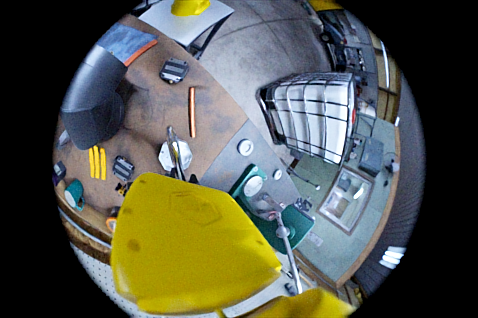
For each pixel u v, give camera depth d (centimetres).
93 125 7.1
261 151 53.9
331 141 89.9
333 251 102.5
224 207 8.5
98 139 10.4
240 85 119.5
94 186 16.3
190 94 27.3
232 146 44.3
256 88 131.9
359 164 132.1
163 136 29.2
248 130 45.2
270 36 97.9
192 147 35.9
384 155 92.7
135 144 24.6
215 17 20.3
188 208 6.1
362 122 153.3
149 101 22.5
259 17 69.8
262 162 57.3
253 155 52.1
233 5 43.7
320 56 172.9
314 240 24.6
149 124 25.3
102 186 19.1
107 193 20.9
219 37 75.3
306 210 107.7
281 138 163.9
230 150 44.5
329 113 72.5
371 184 106.1
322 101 69.7
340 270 69.8
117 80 7.6
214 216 6.6
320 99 71.1
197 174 40.8
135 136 23.8
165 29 14.9
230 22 65.5
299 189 209.6
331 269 83.0
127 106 18.8
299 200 116.8
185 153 35.2
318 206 165.8
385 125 94.7
